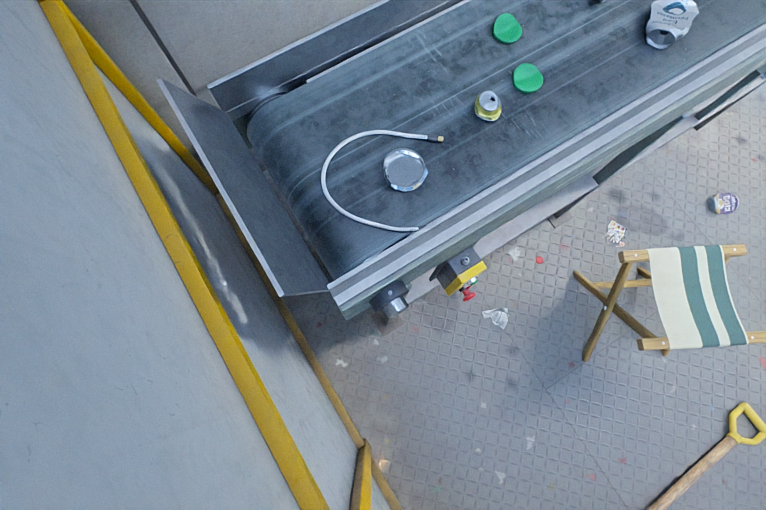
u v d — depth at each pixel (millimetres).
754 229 1849
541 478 1575
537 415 1632
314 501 587
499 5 955
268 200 773
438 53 919
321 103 881
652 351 1704
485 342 1699
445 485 1562
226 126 819
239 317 893
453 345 1693
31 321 292
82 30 877
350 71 902
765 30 863
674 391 1666
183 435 399
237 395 605
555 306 1743
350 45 899
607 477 1580
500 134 871
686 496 1570
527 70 900
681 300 1319
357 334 1696
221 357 633
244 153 813
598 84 907
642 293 1764
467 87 898
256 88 855
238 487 446
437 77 903
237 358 634
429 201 829
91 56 932
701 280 1335
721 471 1594
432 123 874
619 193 1879
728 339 1274
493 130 873
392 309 831
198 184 1432
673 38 903
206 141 704
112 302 414
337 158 849
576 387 1662
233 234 1557
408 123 873
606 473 1584
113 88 998
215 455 438
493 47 926
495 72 909
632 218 1850
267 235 684
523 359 1685
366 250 801
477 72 908
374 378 1654
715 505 1564
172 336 506
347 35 868
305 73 897
